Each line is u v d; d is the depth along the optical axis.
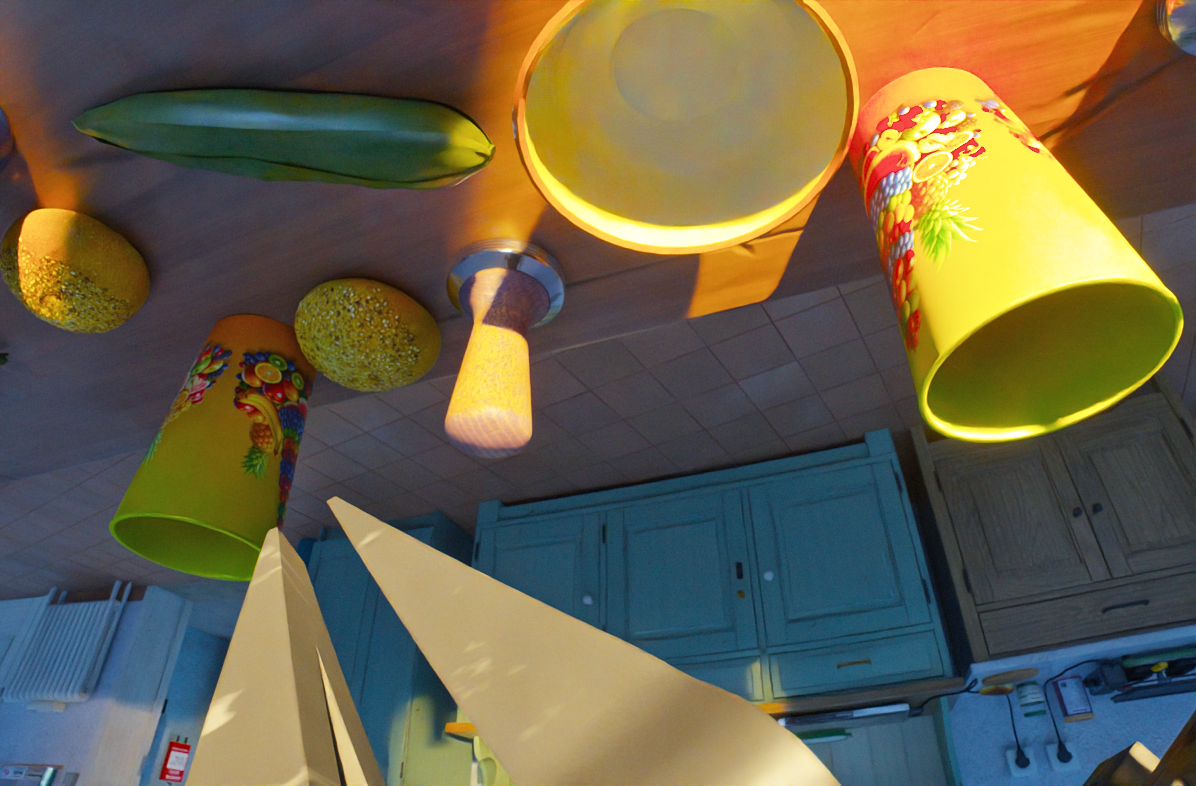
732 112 0.247
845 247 0.315
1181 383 2.100
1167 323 0.173
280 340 0.347
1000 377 0.228
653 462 2.441
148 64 0.233
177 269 0.320
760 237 0.310
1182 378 2.076
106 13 0.216
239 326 0.341
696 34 0.225
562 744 0.058
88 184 0.276
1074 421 0.208
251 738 0.063
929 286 0.191
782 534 2.192
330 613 2.597
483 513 2.649
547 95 0.220
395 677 2.328
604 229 0.243
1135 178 0.277
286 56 0.235
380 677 2.347
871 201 0.239
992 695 1.932
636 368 2.000
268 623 0.076
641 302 0.345
